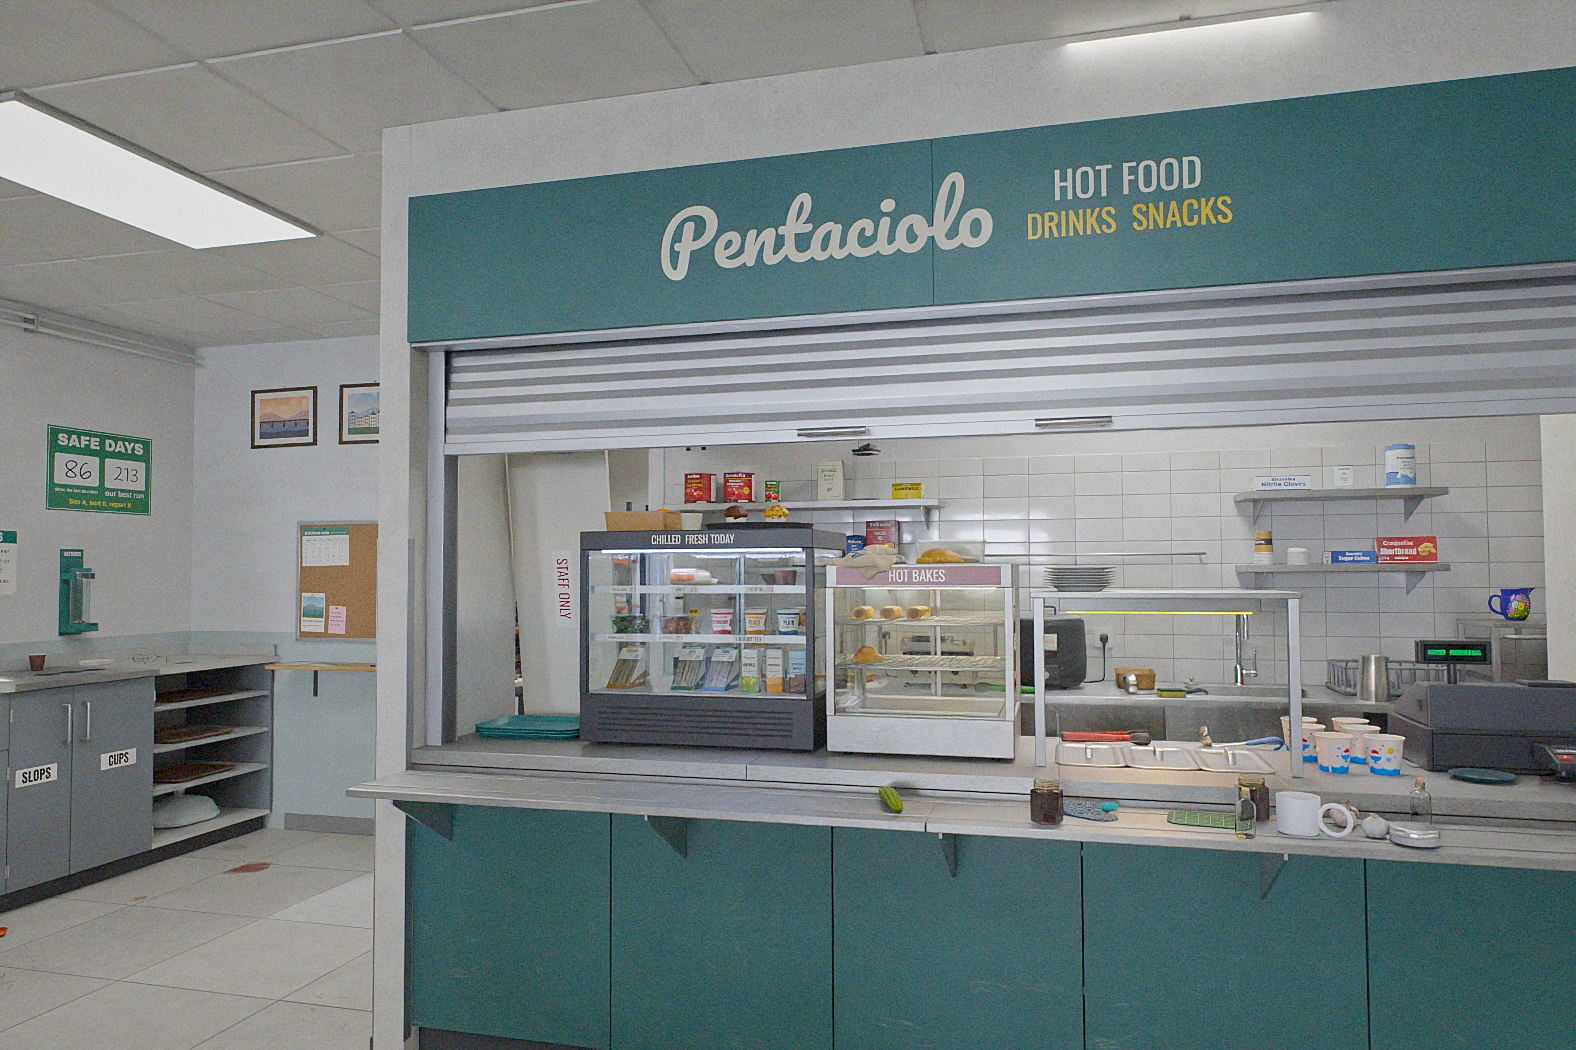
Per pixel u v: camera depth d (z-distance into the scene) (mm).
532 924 2819
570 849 2798
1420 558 4098
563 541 3406
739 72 2672
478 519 3276
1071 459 4622
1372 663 3799
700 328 2739
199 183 3367
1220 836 2137
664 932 2721
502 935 2842
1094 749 2854
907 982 2552
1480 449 4207
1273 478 4223
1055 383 2569
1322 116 2331
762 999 2646
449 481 3080
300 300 4880
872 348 2711
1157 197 2416
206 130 3006
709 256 2700
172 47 2541
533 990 2812
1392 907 2284
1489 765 2498
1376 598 4286
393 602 2927
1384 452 4297
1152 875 2414
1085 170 2461
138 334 5534
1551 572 2733
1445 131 2265
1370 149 2303
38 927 4079
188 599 5827
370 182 3411
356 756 5531
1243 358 2464
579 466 3362
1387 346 2388
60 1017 3249
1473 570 4199
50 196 3524
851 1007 2586
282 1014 3264
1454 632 4209
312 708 5613
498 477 3396
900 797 2378
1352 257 2305
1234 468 4446
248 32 2463
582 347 2939
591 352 2929
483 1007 2849
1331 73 2342
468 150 2914
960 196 2535
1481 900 2240
